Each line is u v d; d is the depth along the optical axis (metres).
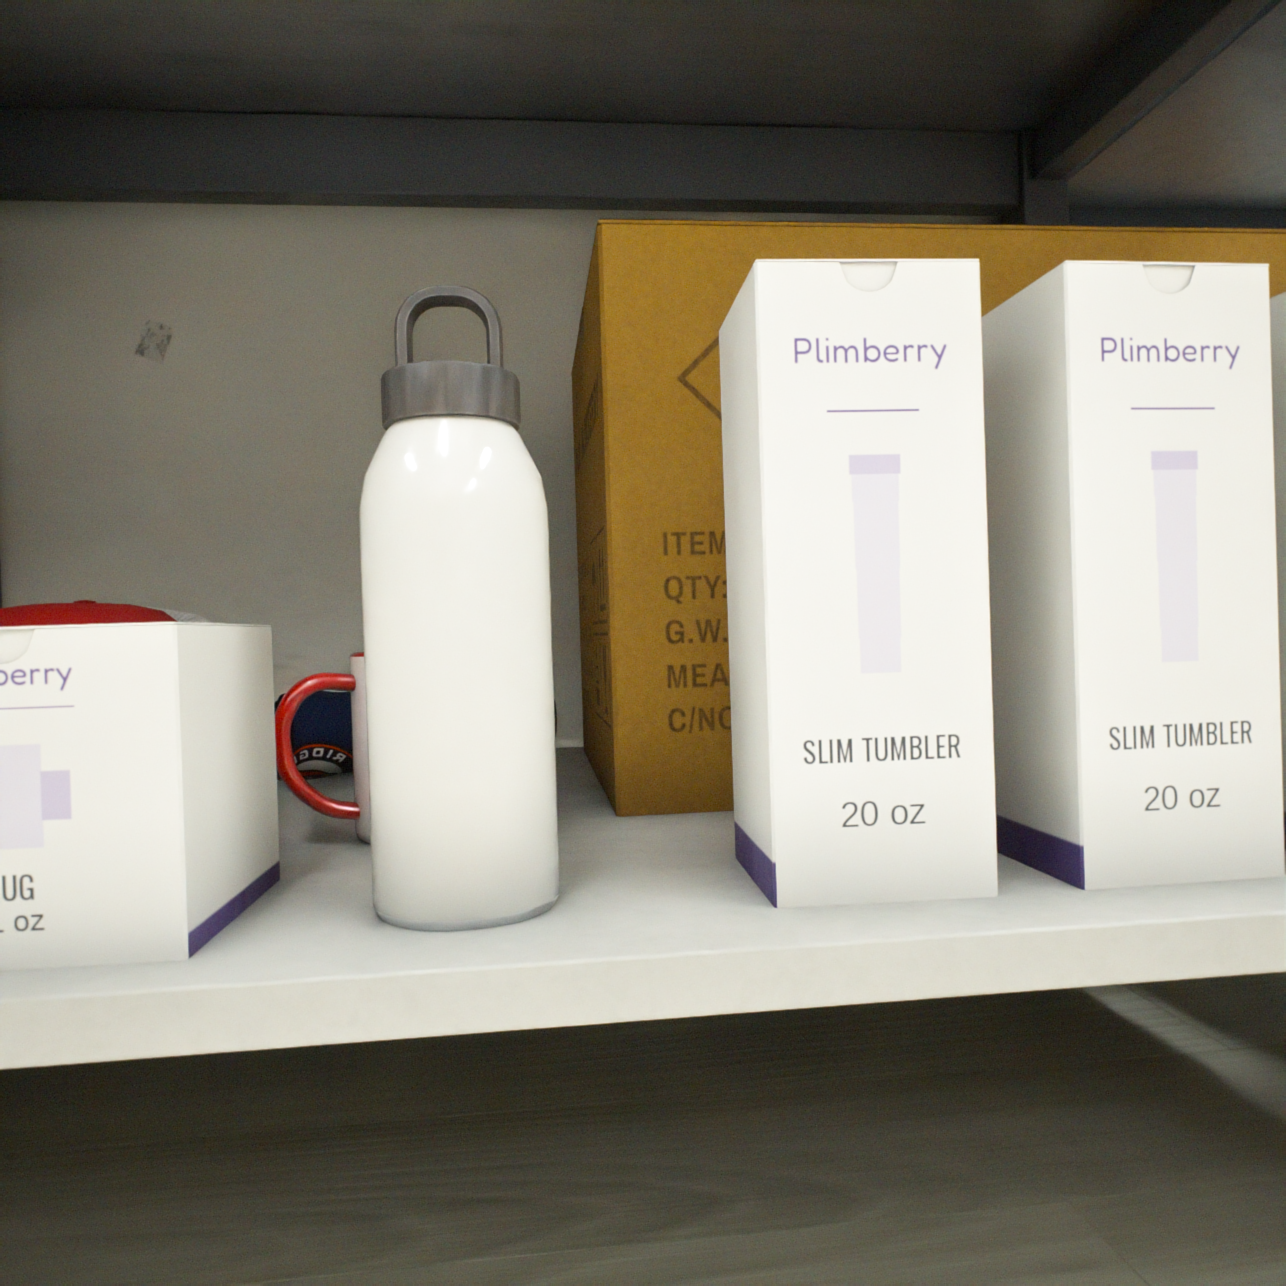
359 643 0.974
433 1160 0.583
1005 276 0.581
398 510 0.350
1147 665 0.379
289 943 0.342
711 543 0.562
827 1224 0.508
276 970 0.314
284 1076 0.702
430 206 0.928
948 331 0.369
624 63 0.829
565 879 0.418
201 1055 0.743
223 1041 0.303
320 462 0.969
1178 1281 0.456
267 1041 0.304
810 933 0.334
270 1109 0.653
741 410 0.397
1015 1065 0.682
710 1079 0.676
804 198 0.942
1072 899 0.365
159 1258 0.497
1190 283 0.381
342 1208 0.536
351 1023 0.307
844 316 0.366
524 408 0.991
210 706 0.356
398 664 0.351
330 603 0.971
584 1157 0.581
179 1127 0.632
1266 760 0.386
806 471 0.365
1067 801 0.385
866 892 0.368
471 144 0.907
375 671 0.359
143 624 0.325
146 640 0.325
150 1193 0.557
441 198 0.912
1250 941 0.341
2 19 0.745
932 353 0.369
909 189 0.954
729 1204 0.528
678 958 0.318
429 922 0.349
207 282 0.956
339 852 0.486
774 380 0.364
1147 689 0.379
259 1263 0.491
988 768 0.371
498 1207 0.532
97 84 0.835
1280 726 0.387
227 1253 0.500
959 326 0.369
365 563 0.363
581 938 0.337
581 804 0.601
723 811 0.563
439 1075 0.696
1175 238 0.593
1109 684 0.377
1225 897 0.361
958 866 0.371
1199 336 0.382
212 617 0.958
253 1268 0.487
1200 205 1.216
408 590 0.349
